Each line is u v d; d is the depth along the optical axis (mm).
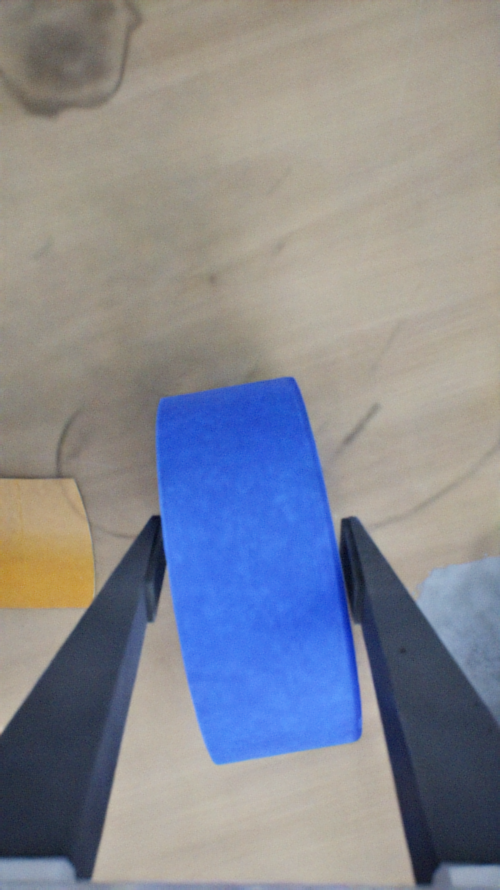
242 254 280
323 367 284
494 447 287
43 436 286
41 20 272
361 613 170
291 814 299
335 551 173
